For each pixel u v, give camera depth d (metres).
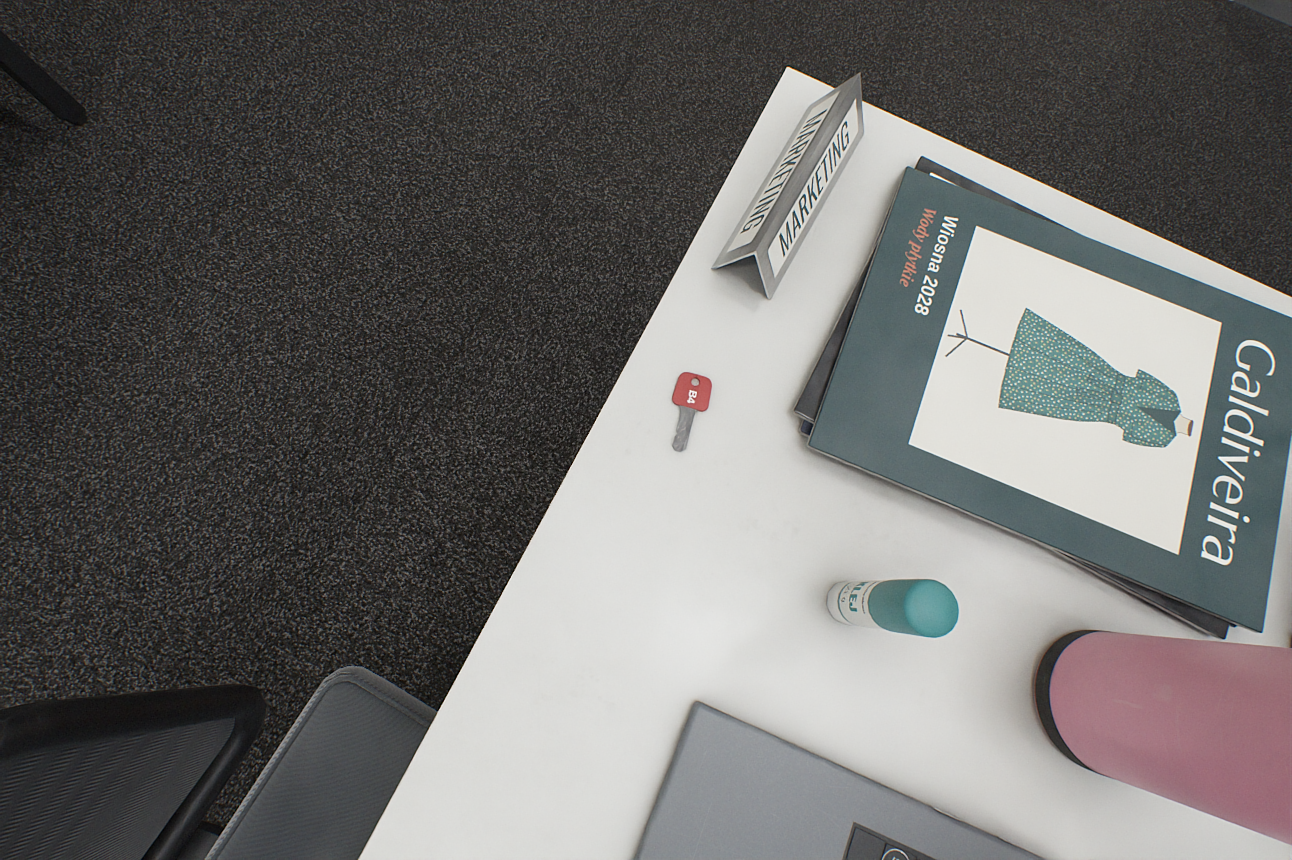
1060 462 0.373
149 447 1.083
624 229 1.239
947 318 0.391
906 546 0.371
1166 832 0.342
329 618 1.034
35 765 0.338
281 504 1.073
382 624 1.037
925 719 0.348
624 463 0.373
